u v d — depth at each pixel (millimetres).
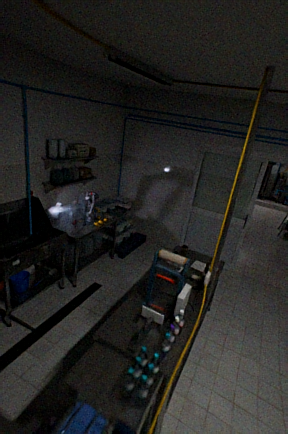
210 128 4186
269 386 2746
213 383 2662
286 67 1836
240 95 3574
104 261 4450
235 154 4153
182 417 2327
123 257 4609
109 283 3911
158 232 5248
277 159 3913
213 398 2523
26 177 3258
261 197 9650
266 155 3961
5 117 2804
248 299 4071
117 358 1849
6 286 2722
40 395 2328
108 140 4594
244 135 4070
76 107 3682
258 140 3949
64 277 3887
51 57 3034
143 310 2198
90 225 3827
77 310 3308
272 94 3064
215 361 2910
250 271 4894
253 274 4808
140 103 4638
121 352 1874
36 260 2979
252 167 4153
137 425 1488
